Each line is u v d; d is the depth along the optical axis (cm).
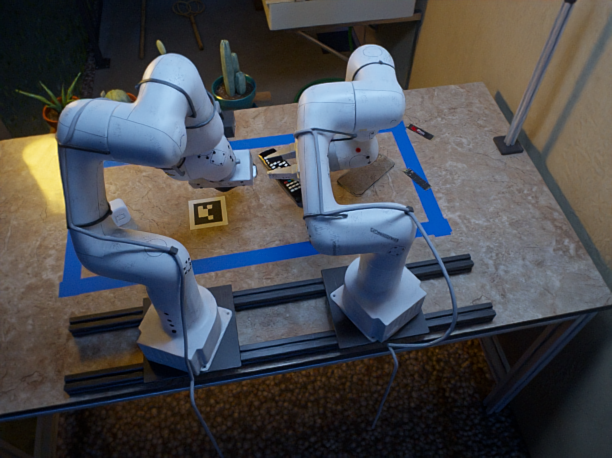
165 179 126.3
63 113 67.1
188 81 68.8
